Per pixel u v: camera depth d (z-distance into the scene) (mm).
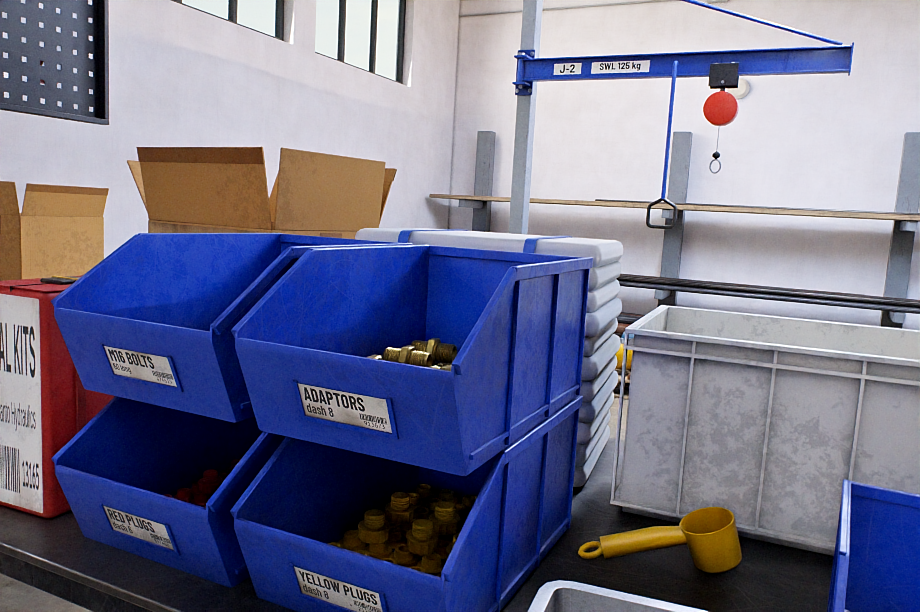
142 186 1225
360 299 725
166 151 1129
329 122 6657
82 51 1582
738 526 797
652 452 835
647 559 742
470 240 935
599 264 893
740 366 788
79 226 2299
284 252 657
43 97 1514
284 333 623
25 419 748
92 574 653
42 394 736
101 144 4566
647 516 848
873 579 636
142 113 4817
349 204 1161
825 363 754
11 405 755
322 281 665
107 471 738
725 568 706
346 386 538
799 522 779
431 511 804
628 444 846
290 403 575
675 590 682
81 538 719
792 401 771
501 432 585
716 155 3818
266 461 667
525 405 631
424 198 8435
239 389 624
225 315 595
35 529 733
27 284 757
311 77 6357
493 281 816
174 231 1164
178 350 613
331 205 1128
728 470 803
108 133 4603
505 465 598
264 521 625
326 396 552
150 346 627
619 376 5415
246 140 5717
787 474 779
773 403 778
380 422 540
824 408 759
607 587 681
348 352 716
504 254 805
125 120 4705
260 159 1018
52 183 4300
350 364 527
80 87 1587
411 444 537
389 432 541
